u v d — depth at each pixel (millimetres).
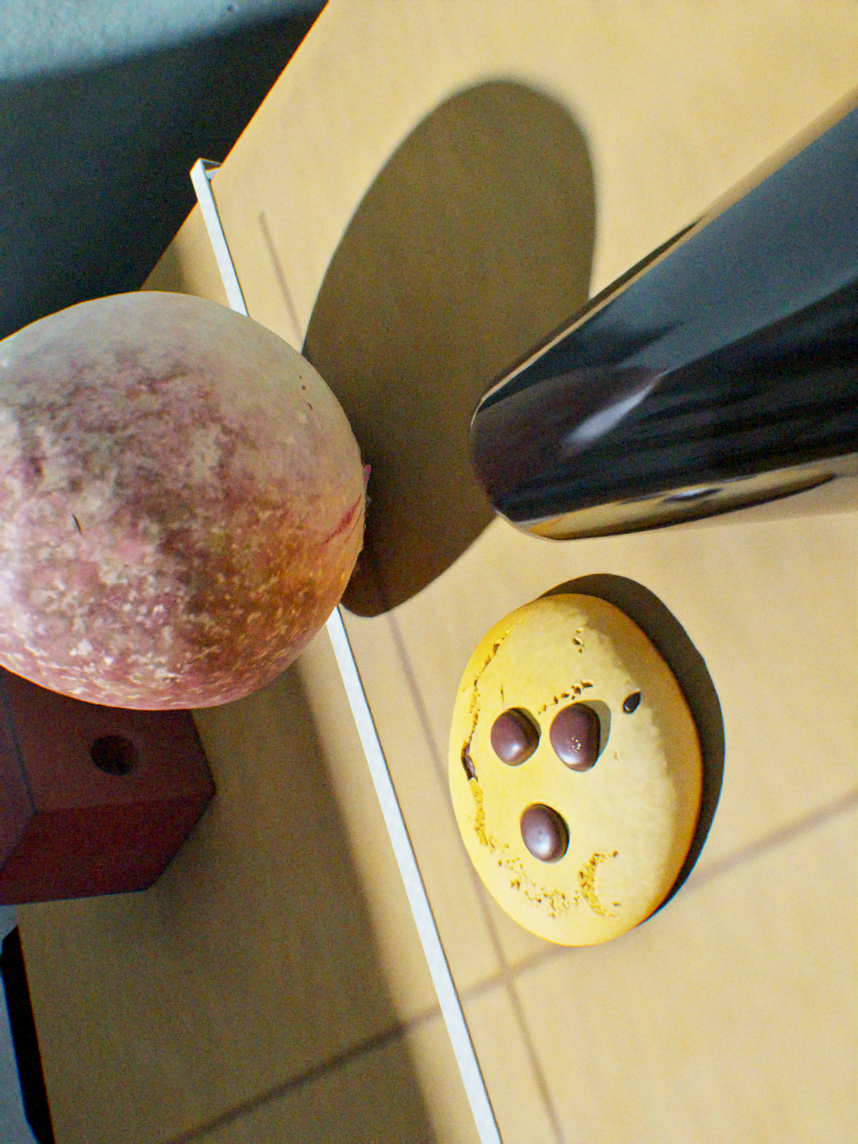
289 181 352
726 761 236
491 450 233
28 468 249
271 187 359
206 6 425
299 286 347
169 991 385
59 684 272
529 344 279
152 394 255
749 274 168
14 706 353
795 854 224
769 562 231
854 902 216
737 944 233
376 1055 310
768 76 235
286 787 343
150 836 371
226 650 267
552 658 250
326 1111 324
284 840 343
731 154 240
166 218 501
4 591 253
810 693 223
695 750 237
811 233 158
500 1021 278
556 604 258
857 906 215
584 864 242
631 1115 250
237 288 369
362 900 316
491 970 281
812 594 224
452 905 291
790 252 161
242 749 360
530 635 257
